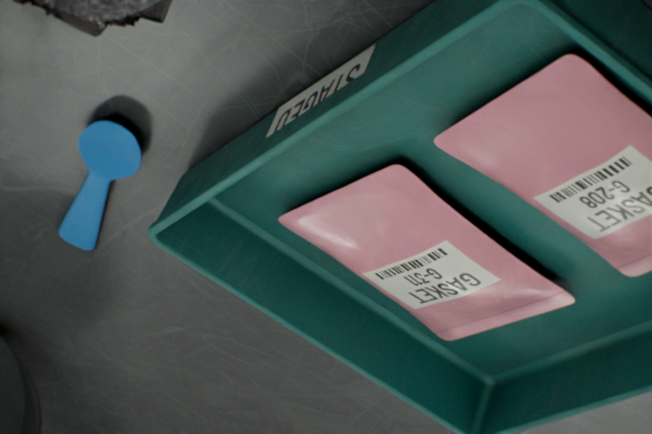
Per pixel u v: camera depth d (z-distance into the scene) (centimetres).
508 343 81.2
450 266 73.4
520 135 63.7
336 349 80.6
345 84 63.6
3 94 77.8
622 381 74.8
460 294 75.2
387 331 82.6
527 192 66.4
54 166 82.2
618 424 85.7
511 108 63.0
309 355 91.0
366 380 91.3
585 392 77.1
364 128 69.2
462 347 83.2
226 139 74.5
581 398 77.1
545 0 53.2
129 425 110.2
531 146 63.8
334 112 62.5
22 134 80.5
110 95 74.6
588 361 78.3
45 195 85.3
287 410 98.7
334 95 63.9
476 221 72.5
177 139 75.9
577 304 75.7
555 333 78.7
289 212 75.7
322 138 71.0
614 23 55.3
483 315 77.5
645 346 74.7
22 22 71.7
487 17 54.6
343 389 93.3
